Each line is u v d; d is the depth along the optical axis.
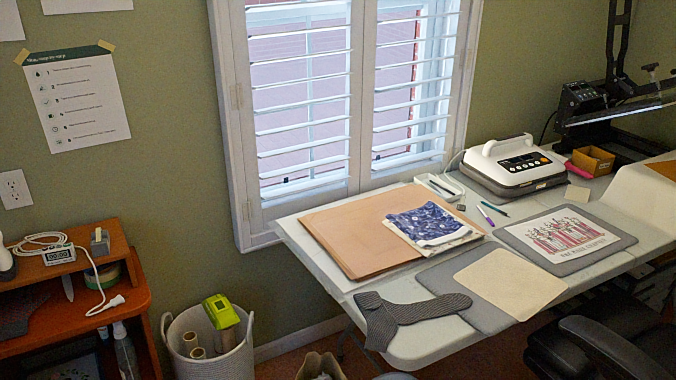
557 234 1.726
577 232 1.737
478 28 1.909
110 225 1.540
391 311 1.402
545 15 2.144
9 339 1.300
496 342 2.296
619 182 1.904
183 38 1.477
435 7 1.973
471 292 1.464
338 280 1.507
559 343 1.559
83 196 1.533
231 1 1.449
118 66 1.425
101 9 1.343
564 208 1.873
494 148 2.082
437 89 2.134
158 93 1.510
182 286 1.845
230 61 1.510
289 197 1.995
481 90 2.152
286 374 2.138
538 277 1.520
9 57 1.292
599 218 1.818
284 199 1.982
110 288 1.473
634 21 2.437
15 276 1.320
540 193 1.987
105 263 1.474
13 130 1.367
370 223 1.745
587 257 1.616
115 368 1.629
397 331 1.343
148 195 1.632
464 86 2.010
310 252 1.628
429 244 1.600
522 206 1.901
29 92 1.347
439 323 1.369
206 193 1.730
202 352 1.751
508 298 1.439
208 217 1.774
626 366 1.200
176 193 1.676
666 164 1.930
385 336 1.319
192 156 1.648
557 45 2.260
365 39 1.714
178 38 1.470
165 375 1.985
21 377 1.556
